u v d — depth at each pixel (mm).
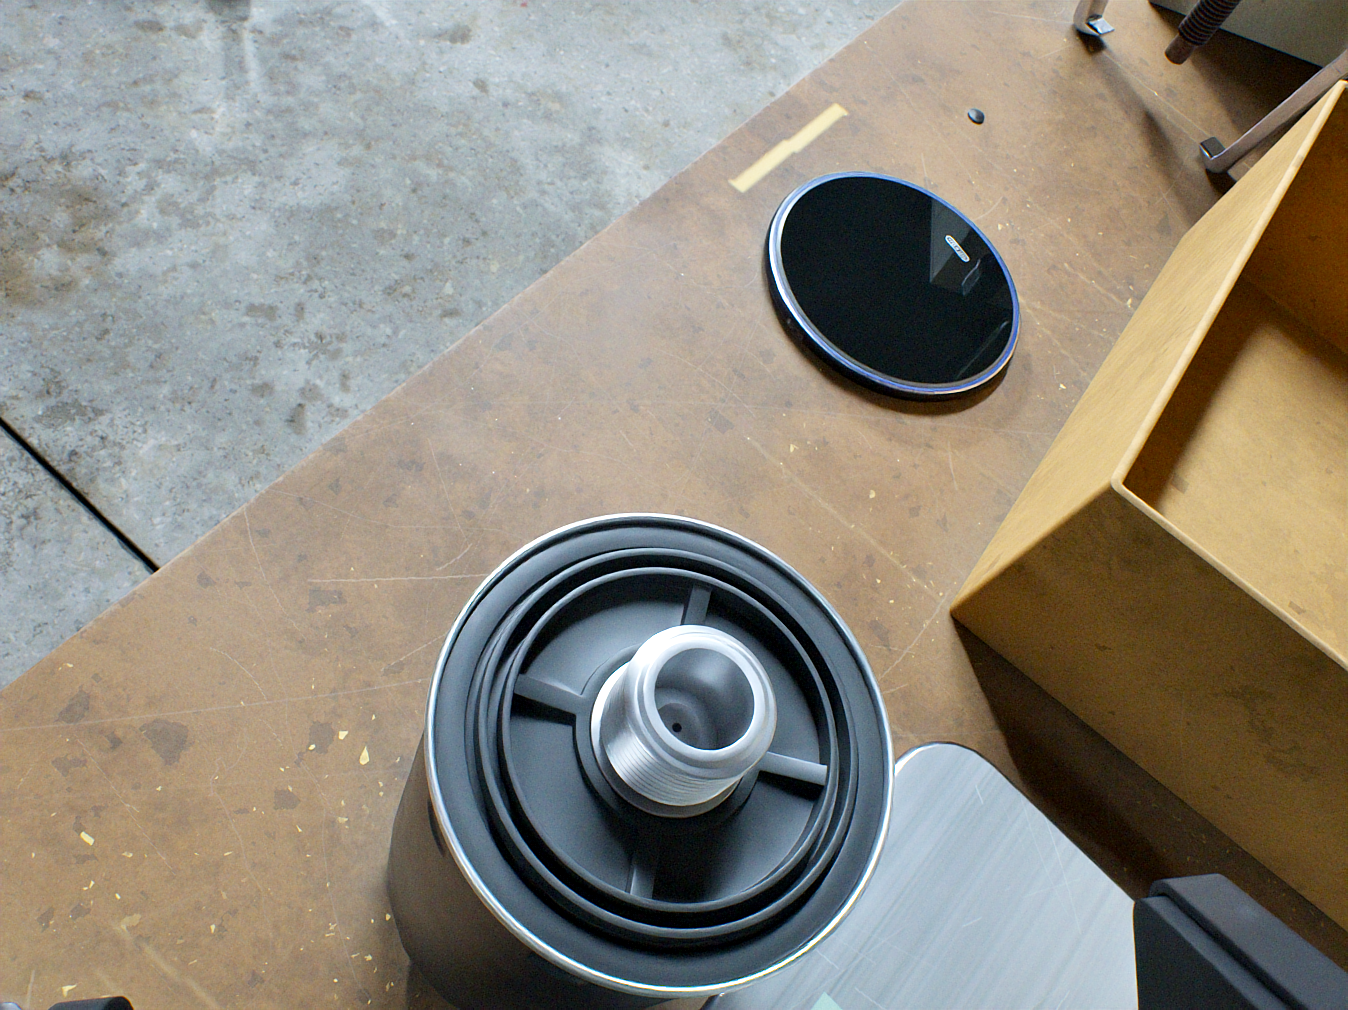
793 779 186
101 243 1313
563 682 185
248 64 1491
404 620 307
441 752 173
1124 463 289
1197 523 399
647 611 195
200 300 1315
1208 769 333
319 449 323
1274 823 332
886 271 406
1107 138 491
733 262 399
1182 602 296
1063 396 414
